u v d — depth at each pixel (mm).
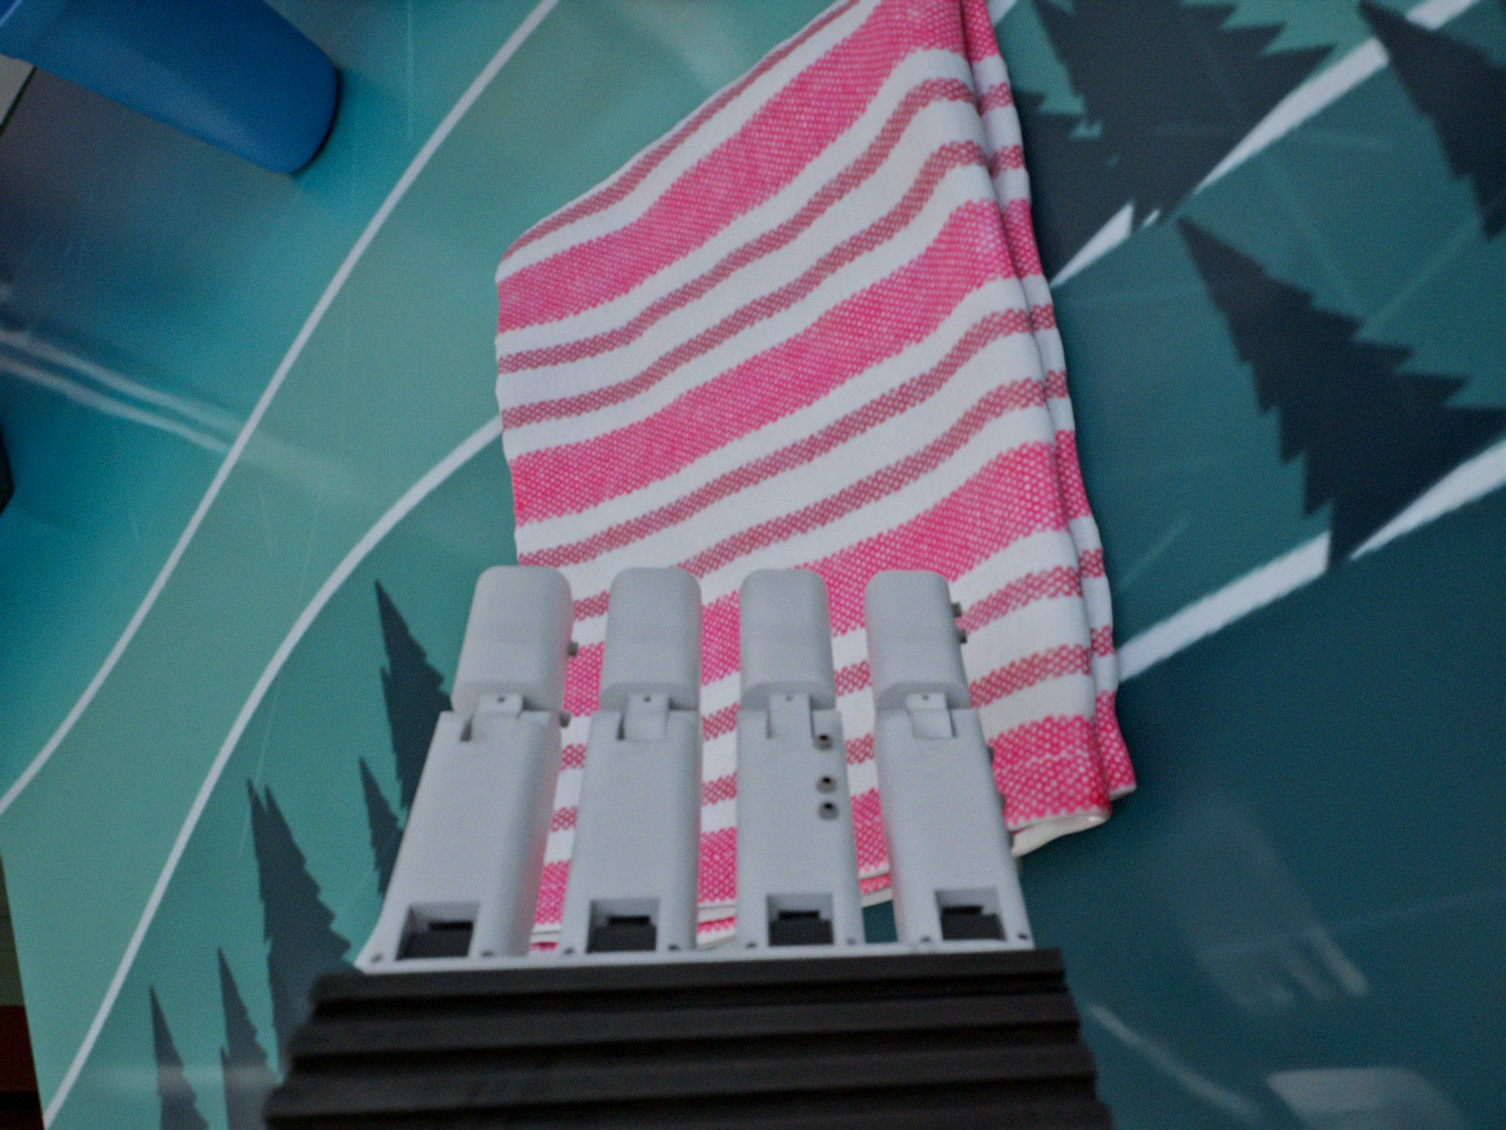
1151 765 254
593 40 393
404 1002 115
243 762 456
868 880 273
